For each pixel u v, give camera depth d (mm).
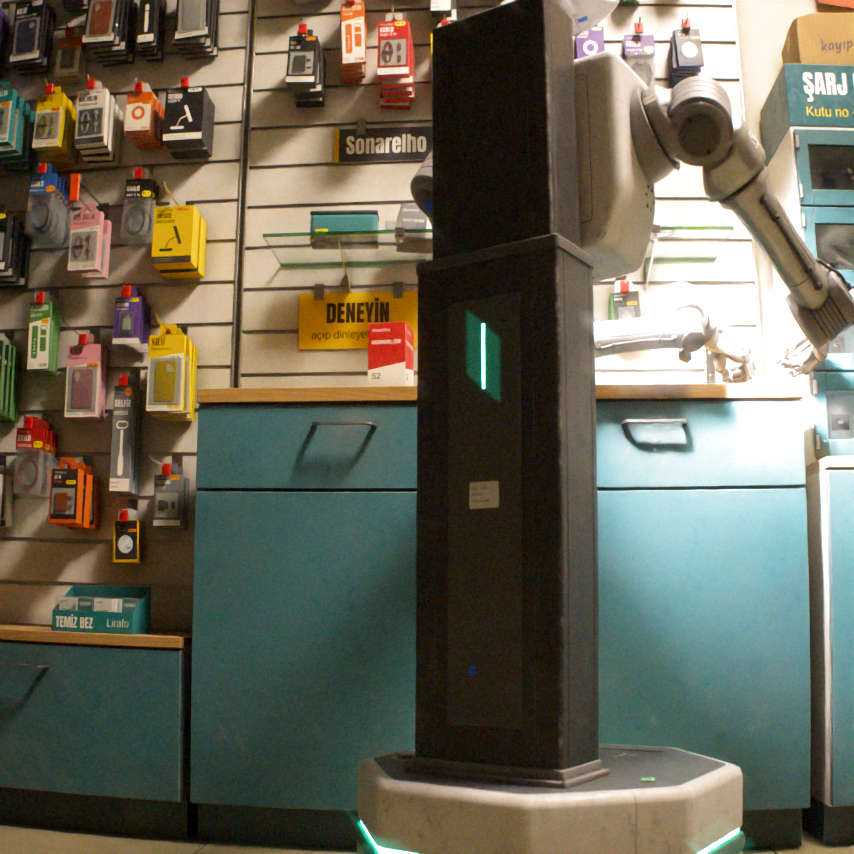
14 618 2581
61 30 2830
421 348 1495
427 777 1366
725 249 2549
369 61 2712
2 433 2657
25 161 2694
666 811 1239
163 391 2499
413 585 2144
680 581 2094
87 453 2636
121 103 2764
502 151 1473
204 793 2120
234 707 2141
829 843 2039
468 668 1382
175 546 2569
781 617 2063
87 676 2179
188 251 2548
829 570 2079
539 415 1369
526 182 1443
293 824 2151
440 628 1418
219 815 2168
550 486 1347
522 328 1401
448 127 1537
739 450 2121
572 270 1418
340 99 2703
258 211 2678
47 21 2764
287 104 2715
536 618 1336
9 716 2182
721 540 2098
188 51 2721
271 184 2685
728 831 1356
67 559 2590
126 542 2527
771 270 2550
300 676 2138
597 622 1398
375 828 1344
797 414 2120
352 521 2175
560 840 1213
